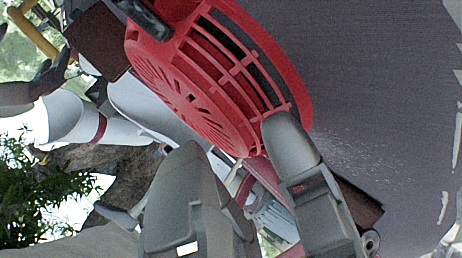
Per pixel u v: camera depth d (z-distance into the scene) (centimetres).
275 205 44.9
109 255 173.8
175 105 24.0
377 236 28.1
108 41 31.3
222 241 6.5
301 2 10.5
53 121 63.8
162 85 20.7
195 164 7.9
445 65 7.7
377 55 9.9
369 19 8.8
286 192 12.4
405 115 11.3
